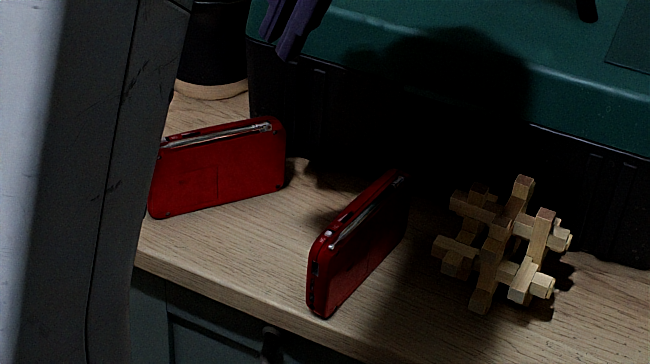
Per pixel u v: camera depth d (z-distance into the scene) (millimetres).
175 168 799
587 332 757
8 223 220
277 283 779
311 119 855
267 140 820
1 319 225
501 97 766
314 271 727
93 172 243
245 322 826
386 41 784
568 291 789
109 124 244
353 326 750
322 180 876
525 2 816
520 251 822
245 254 802
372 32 786
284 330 808
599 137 748
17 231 221
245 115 942
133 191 267
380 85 806
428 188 852
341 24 794
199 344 888
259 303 770
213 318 843
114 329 274
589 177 769
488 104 766
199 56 926
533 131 770
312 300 742
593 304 780
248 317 820
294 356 822
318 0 634
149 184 276
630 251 801
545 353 739
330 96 836
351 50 801
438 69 777
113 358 274
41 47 211
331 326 749
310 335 764
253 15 824
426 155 831
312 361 814
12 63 212
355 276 765
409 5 802
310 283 733
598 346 747
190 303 846
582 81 736
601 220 794
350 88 821
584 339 752
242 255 800
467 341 744
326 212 845
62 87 219
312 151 875
